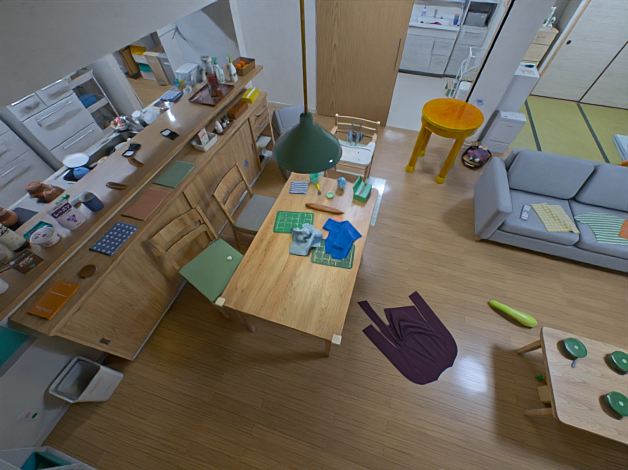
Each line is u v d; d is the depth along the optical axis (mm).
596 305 2381
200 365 2062
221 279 2017
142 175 1749
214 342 2164
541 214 2474
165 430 1820
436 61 4809
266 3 3300
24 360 1554
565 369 1702
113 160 1837
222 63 2887
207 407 1901
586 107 4440
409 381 2010
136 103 3835
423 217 2977
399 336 2190
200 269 2065
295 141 1194
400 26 3043
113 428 1824
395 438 1805
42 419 1743
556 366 1712
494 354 2129
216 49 2786
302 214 2059
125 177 1736
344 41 3328
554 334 1832
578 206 2560
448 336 2204
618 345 2178
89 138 3233
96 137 3307
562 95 4527
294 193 2192
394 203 3100
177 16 1943
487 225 2509
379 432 1824
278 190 3211
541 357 2118
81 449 1756
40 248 1404
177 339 2176
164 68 4500
